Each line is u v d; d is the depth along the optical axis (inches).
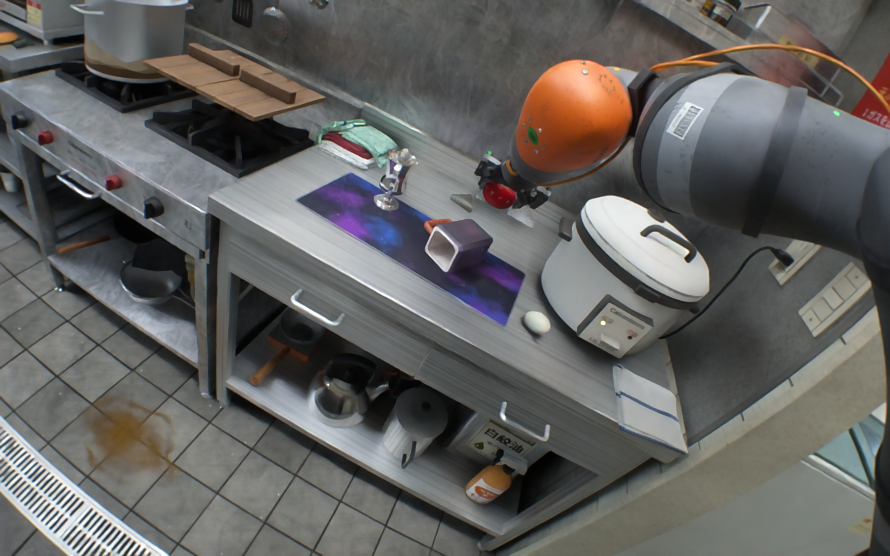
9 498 29.24
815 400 19.46
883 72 18.12
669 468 27.36
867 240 7.54
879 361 16.98
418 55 39.88
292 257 27.61
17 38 32.57
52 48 34.09
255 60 44.31
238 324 48.03
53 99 30.84
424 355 28.93
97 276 44.39
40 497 31.21
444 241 32.98
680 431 27.43
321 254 27.26
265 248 28.48
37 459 33.19
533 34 35.63
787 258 25.19
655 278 25.76
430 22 37.83
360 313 28.77
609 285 27.66
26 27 32.51
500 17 35.72
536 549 37.28
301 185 32.51
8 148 41.42
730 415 24.46
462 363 28.14
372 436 44.36
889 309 6.71
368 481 46.62
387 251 30.15
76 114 30.61
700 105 11.52
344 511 42.99
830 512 29.66
